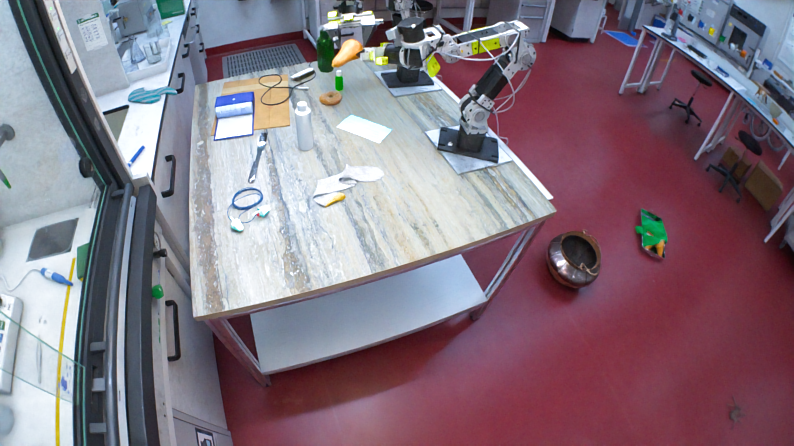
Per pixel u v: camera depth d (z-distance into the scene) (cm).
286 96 137.8
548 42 399.8
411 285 138.6
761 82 300.5
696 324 120.6
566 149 233.4
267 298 76.7
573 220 184.9
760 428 56.2
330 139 117.0
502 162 105.0
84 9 104.3
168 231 107.8
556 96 291.2
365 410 123.1
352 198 97.6
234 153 113.9
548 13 362.5
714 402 85.1
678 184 201.1
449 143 110.7
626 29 517.7
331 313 131.6
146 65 149.8
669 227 172.4
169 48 156.5
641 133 250.9
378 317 129.4
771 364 78.4
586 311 142.7
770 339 90.0
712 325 116.3
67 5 100.1
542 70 331.8
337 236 88.6
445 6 397.1
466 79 309.2
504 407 117.3
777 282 114.8
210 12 335.4
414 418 119.2
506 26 83.6
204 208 96.9
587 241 152.8
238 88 145.3
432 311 129.7
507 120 260.2
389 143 114.4
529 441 104.7
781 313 96.9
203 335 130.3
